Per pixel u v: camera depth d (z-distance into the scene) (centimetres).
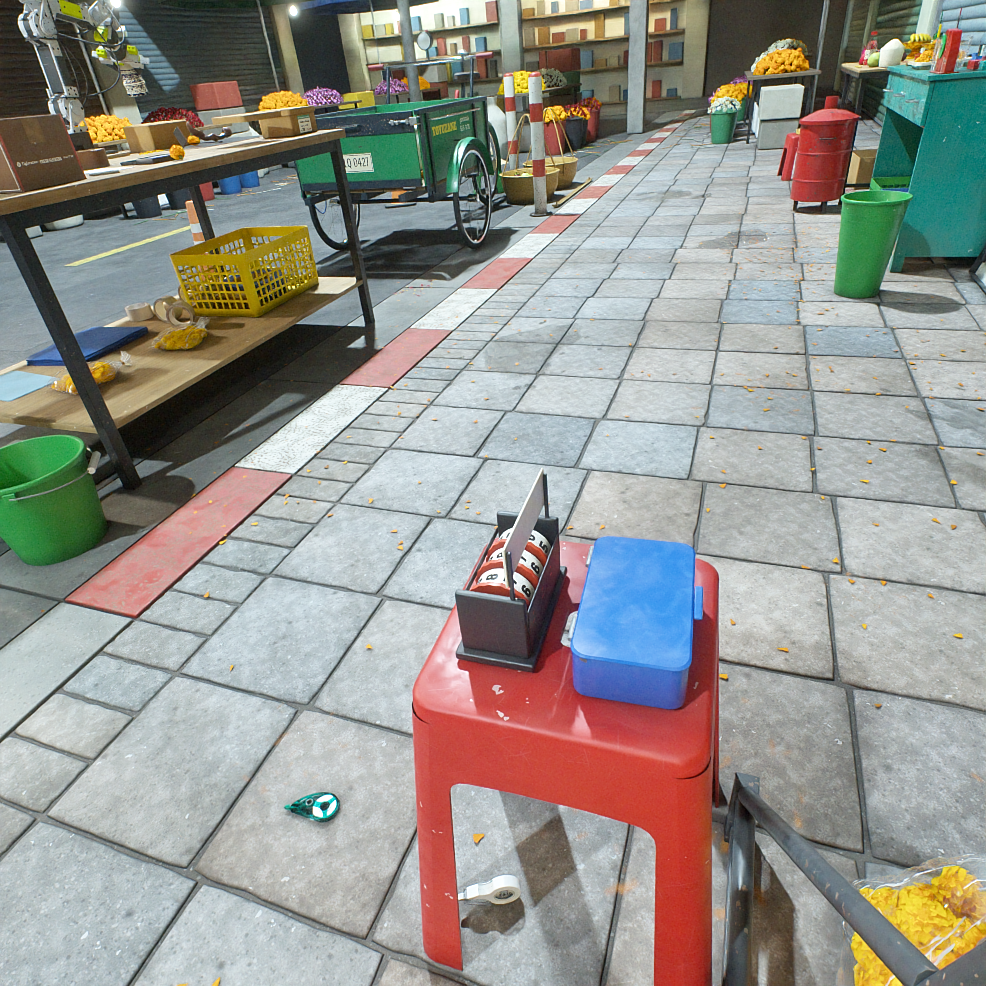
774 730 104.3
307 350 273.3
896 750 99.4
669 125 959.0
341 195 267.5
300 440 203.7
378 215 532.1
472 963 80.6
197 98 767.4
